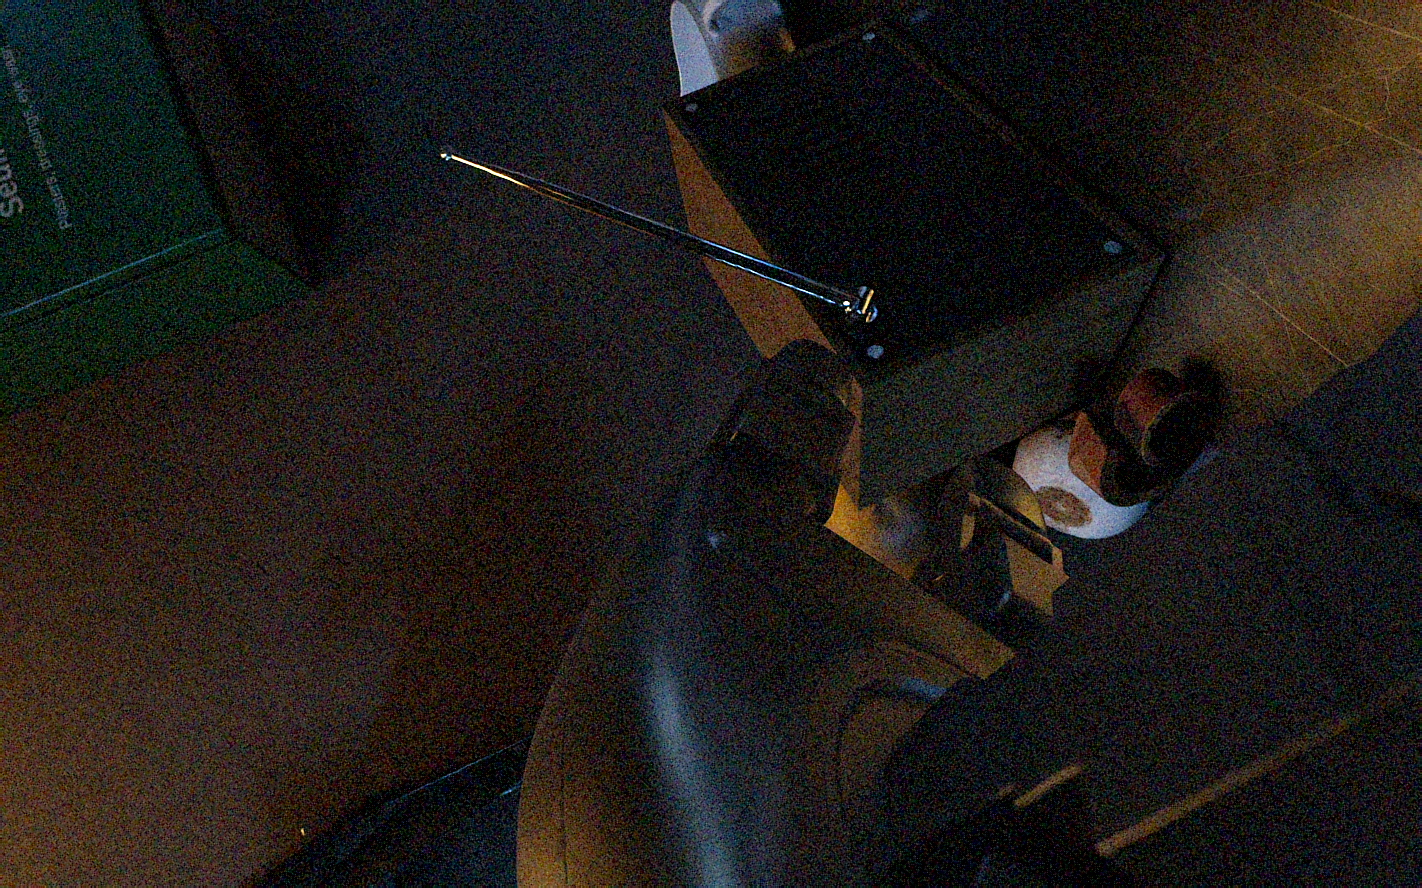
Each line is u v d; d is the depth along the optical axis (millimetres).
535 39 746
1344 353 208
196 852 632
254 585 664
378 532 673
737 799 53
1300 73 188
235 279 632
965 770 51
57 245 562
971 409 285
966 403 280
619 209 262
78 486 673
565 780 66
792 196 303
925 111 318
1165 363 277
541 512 679
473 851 637
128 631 656
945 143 305
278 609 662
